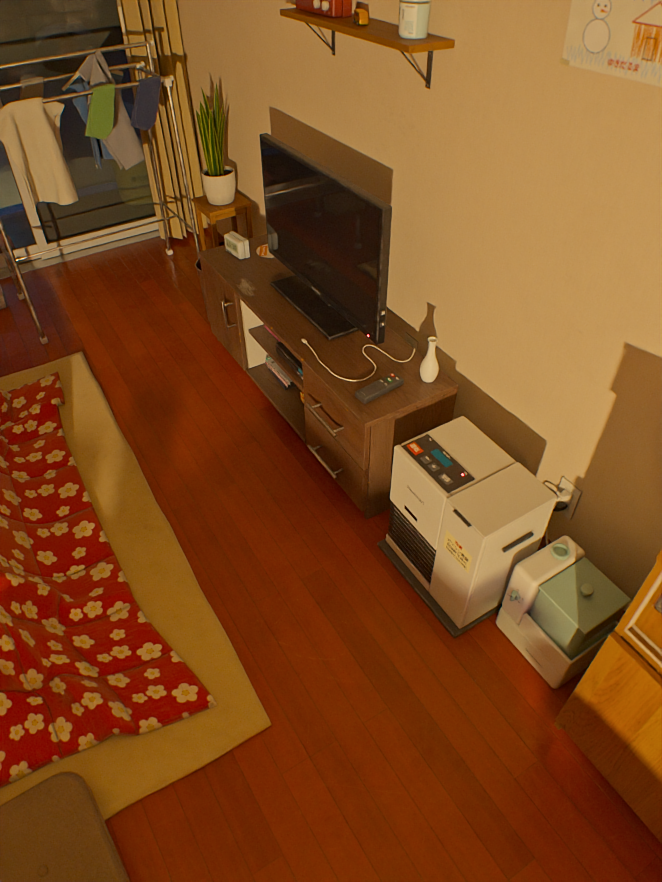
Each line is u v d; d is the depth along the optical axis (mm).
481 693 1577
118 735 1493
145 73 2838
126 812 1373
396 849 1319
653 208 1190
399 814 1372
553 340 1560
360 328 1928
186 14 2728
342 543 1930
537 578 1494
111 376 2554
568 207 1366
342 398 1774
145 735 1492
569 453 1661
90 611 1710
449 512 1504
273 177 2058
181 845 1325
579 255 1391
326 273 1987
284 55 2149
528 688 1585
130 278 3151
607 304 1374
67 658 1593
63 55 2325
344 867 1295
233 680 1595
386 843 1328
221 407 2406
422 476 1557
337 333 1988
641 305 1298
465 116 1528
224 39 2499
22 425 2237
